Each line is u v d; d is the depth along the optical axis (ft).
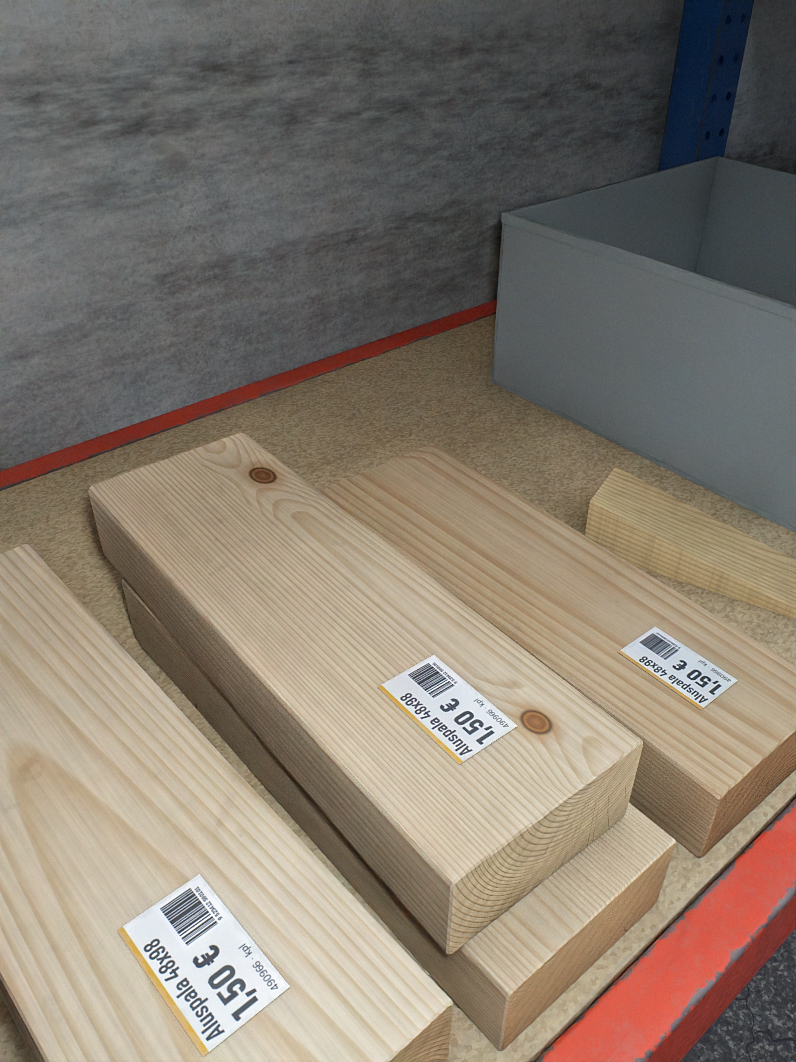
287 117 2.424
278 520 1.483
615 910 1.132
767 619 1.755
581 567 1.636
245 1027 0.821
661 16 3.208
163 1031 0.818
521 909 1.087
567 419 2.406
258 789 1.423
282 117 2.414
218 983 0.854
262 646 1.238
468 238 3.088
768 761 1.304
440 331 2.886
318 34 2.369
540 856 1.068
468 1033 1.117
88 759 1.076
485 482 1.867
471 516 1.767
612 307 2.143
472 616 1.290
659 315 2.047
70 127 2.068
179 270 2.425
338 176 2.621
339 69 2.459
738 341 1.915
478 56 2.752
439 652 1.230
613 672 1.418
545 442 2.311
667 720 1.336
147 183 2.253
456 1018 1.132
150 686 1.175
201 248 2.438
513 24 2.783
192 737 1.105
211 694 1.446
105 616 1.758
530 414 2.433
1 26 1.879
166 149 2.244
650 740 1.307
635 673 1.416
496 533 1.721
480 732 1.112
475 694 1.164
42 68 1.970
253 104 2.342
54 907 0.918
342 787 1.099
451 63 2.698
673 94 3.326
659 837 1.170
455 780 1.053
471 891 0.986
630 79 3.255
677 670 1.419
